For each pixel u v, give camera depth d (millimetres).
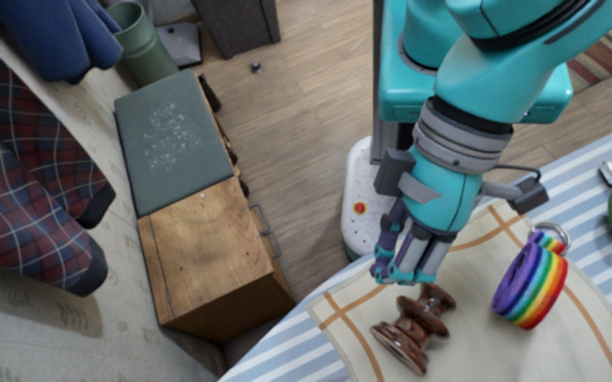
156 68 1645
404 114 635
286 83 1864
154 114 1264
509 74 198
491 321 452
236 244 1003
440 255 272
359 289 492
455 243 502
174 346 988
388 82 615
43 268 533
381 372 443
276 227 1505
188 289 963
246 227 1022
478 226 508
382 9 777
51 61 878
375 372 444
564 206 506
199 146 1172
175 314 937
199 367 1082
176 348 994
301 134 1704
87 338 671
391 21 681
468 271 483
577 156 537
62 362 589
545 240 474
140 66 1604
